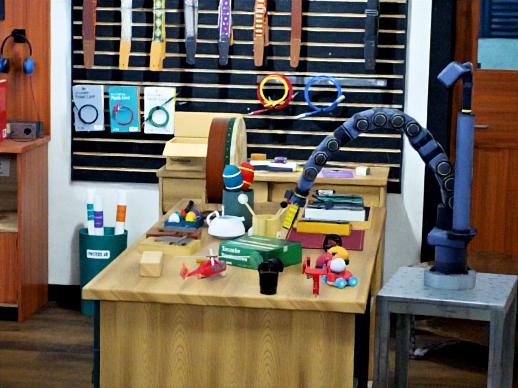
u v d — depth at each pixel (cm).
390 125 439.0
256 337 428.2
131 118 734.7
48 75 745.0
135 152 745.7
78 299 763.0
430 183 728.0
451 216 444.7
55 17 741.8
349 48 722.9
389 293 439.2
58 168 754.4
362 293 430.5
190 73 735.4
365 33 709.4
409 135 440.6
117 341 434.0
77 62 742.1
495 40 1080.3
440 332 652.2
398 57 720.5
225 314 428.3
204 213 552.4
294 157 735.3
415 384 626.5
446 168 443.2
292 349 427.4
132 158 746.4
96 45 739.4
